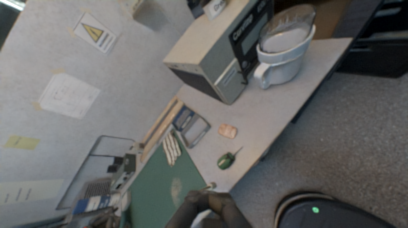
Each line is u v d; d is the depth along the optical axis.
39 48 0.272
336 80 0.752
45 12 0.248
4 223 0.422
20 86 0.283
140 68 0.468
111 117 0.499
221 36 0.192
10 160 0.343
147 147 0.569
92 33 0.322
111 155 0.602
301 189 0.636
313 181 0.617
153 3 0.373
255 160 0.227
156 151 0.504
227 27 0.189
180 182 0.328
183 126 0.432
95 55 0.355
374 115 0.562
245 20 0.200
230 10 0.219
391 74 0.552
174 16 0.435
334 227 0.379
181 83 0.643
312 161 0.660
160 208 0.331
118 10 0.330
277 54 0.179
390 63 0.529
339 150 0.601
